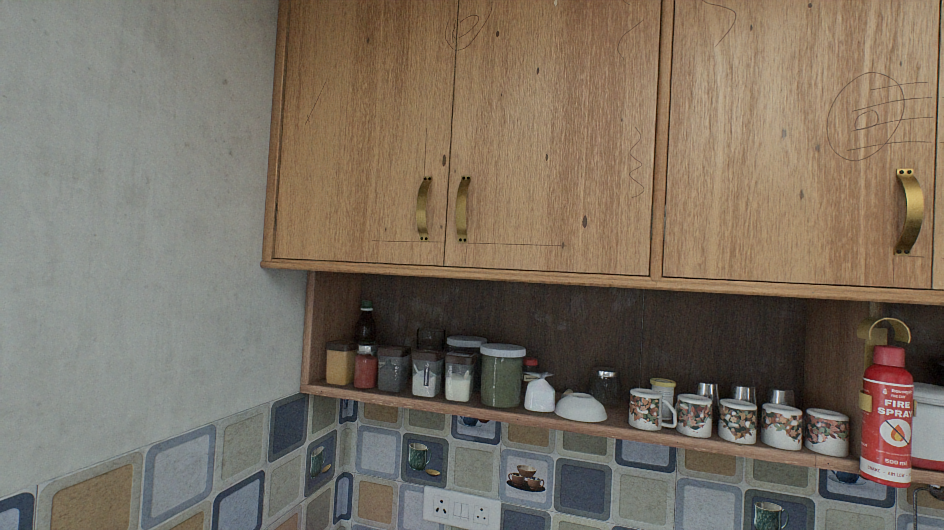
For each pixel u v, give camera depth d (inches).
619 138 31.81
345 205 37.83
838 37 28.32
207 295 34.40
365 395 43.28
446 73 35.71
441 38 35.95
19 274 23.11
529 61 33.85
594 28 32.59
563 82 33.07
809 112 28.60
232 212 36.37
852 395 33.78
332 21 38.89
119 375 28.26
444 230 35.25
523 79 33.93
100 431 27.31
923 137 26.90
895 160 27.24
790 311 42.12
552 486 47.59
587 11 32.78
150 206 29.69
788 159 28.83
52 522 24.89
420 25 36.51
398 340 53.24
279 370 42.75
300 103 39.49
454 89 35.47
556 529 47.30
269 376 41.46
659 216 30.58
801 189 28.57
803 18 28.90
